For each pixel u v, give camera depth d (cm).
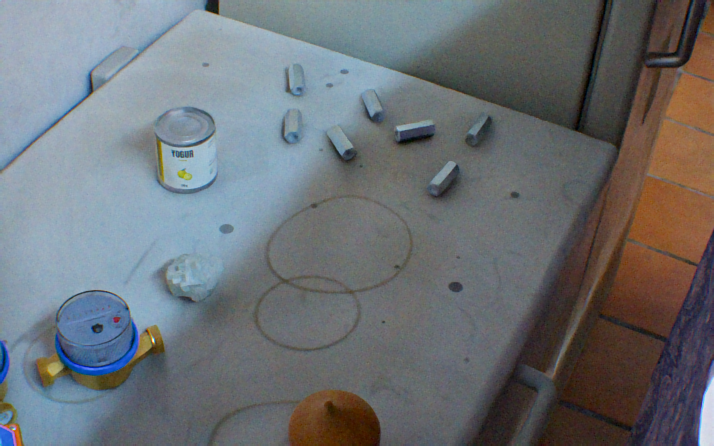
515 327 96.5
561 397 199.7
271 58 126.8
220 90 121.3
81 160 110.6
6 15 107.5
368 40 133.2
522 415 125.1
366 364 92.2
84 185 107.7
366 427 80.4
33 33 113.0
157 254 100.8
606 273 182.9
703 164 257.1
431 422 87.8
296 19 136.4
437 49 129.1
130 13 129.7
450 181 109.9
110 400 87.3
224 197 107.5
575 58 120.7
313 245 103.0
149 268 99.3
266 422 86.8
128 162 110.8
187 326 94.2
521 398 116.1
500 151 115.8
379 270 101.0
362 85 123.6
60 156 110.9
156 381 89.3
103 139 113.5
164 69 124.0
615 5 114.3
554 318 117.8
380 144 115.4
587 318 178.3
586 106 125.5
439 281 100.3
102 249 100.8
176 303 96.2
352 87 123.2
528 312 98.2
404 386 90.6
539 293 100.1
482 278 100.9
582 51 119.7
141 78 122.4
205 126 105.9
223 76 123.5
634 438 92.6
